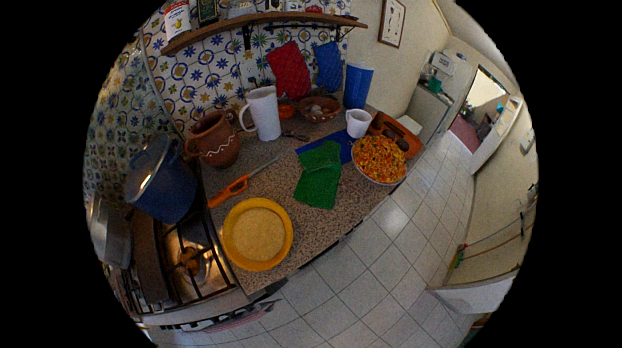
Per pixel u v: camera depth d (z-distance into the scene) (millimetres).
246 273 271
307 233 334
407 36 607
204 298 204
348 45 543
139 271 155
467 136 2429
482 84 1572
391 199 1371
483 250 502
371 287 907
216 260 272
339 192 397
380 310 765
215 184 405
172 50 131
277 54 379
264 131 467
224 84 408
